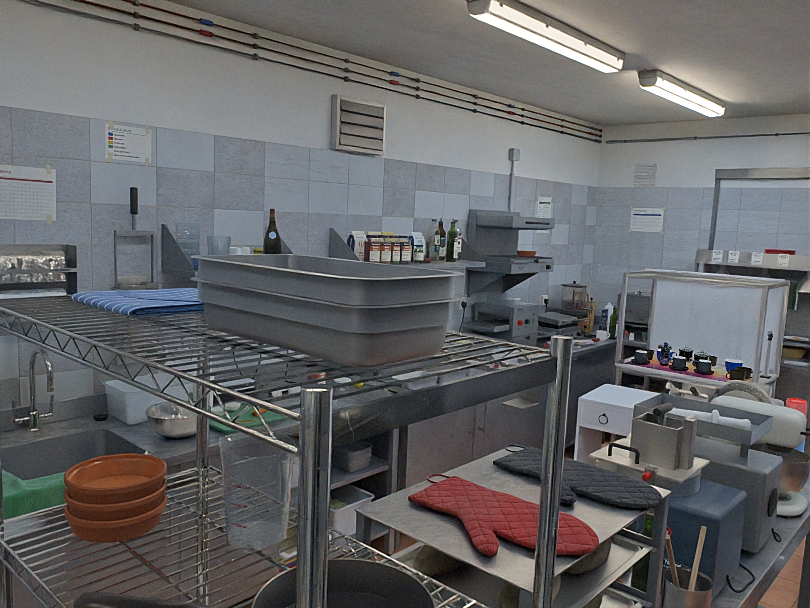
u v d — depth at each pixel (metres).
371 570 0.900
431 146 4.464
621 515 1.133
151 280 3.071
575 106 5.240
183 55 3.100
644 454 1.862
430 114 4.419
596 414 4.156
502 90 4.727
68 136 2.771
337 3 2.939
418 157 4.382
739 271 5.481
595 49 3.331
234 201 3.393
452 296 0.717
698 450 2.108
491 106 4.905
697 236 5.714
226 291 0.765
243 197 3.430
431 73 4.274
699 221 5.695
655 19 2.969
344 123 3.816
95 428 2.789
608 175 6.215
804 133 5.108
